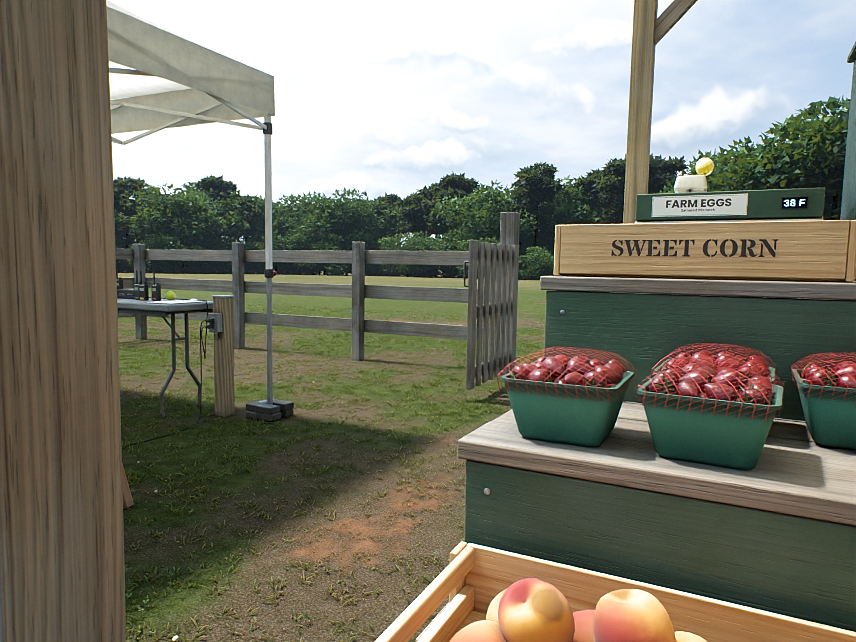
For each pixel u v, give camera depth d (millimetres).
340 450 3399
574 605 690
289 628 1746
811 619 619
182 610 1829
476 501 772
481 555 735
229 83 3591
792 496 614
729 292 923
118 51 2964
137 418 4020
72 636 456
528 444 758
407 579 2024
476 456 763
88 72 441
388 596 1920
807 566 617
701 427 678
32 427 420
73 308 441
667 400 684
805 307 885
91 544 464
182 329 9187
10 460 409
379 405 4491
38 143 413
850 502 594
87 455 457
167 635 1708
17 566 417
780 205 2049
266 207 3970
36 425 423
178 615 1804
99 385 462
